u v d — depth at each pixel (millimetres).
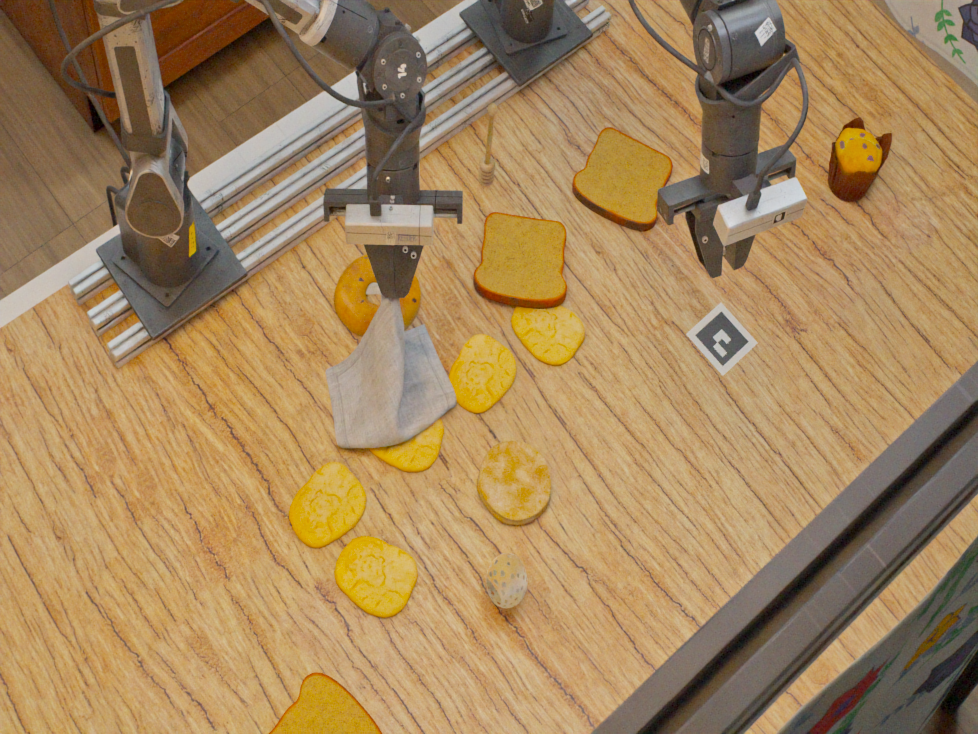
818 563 695
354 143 1711
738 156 1346
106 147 2868
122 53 1330
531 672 1425
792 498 1542
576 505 1519
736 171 1354
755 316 1654
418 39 1378
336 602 1445
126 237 1564
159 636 1414
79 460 1501
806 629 670
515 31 1782
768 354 1630
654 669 1436
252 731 1375
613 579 1480
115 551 1454
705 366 1615
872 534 707
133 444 1514
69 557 1447
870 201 1749
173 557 1456
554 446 1551
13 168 2825
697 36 1311
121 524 1469
